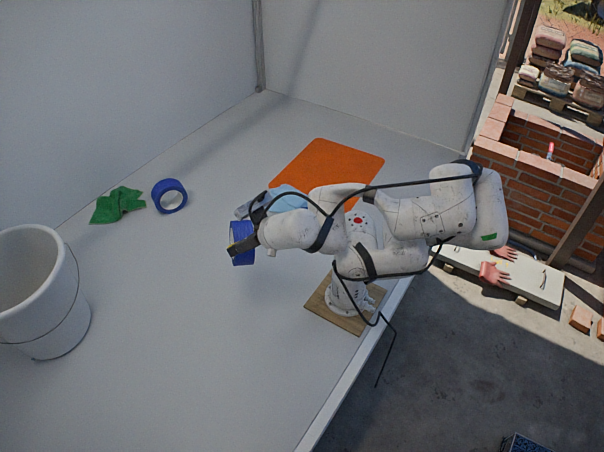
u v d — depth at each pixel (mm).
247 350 1001
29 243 963
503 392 1692
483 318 1979
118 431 844
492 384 1723
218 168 1542
